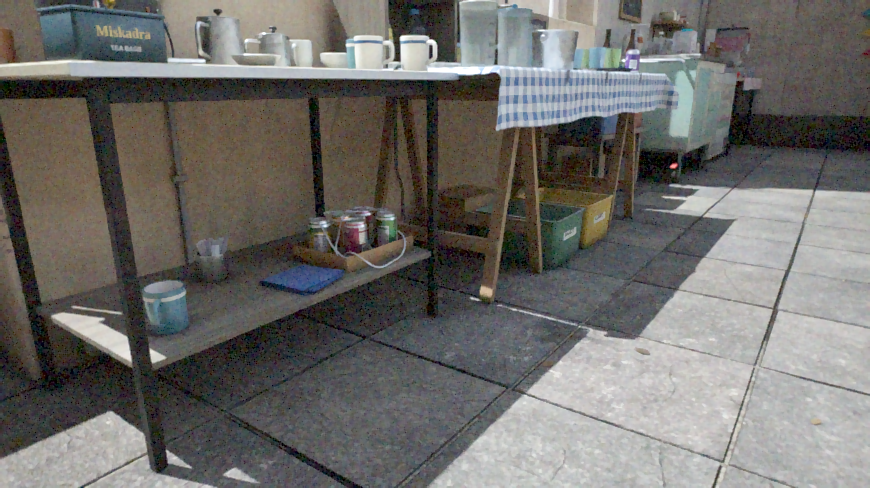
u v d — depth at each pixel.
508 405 1.260
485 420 1.204
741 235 2.667
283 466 1.061
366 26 1.805
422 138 2.486
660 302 1.855
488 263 1.836
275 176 1.865
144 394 0.996
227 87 1.033
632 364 1.444
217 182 1.692
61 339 1.405
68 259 1.389
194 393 1.313
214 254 1.406
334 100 2.021
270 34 1.532
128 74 0.846
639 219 2.989
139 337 0.971
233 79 1.040
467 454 1.094
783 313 1.763
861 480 1.020
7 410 1.246
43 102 1.291
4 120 1.237
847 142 6.067
